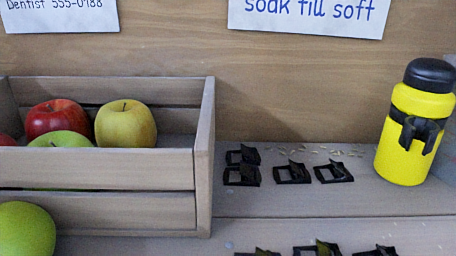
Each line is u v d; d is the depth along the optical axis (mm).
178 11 359
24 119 400
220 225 290
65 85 381
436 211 315
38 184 236
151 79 384
